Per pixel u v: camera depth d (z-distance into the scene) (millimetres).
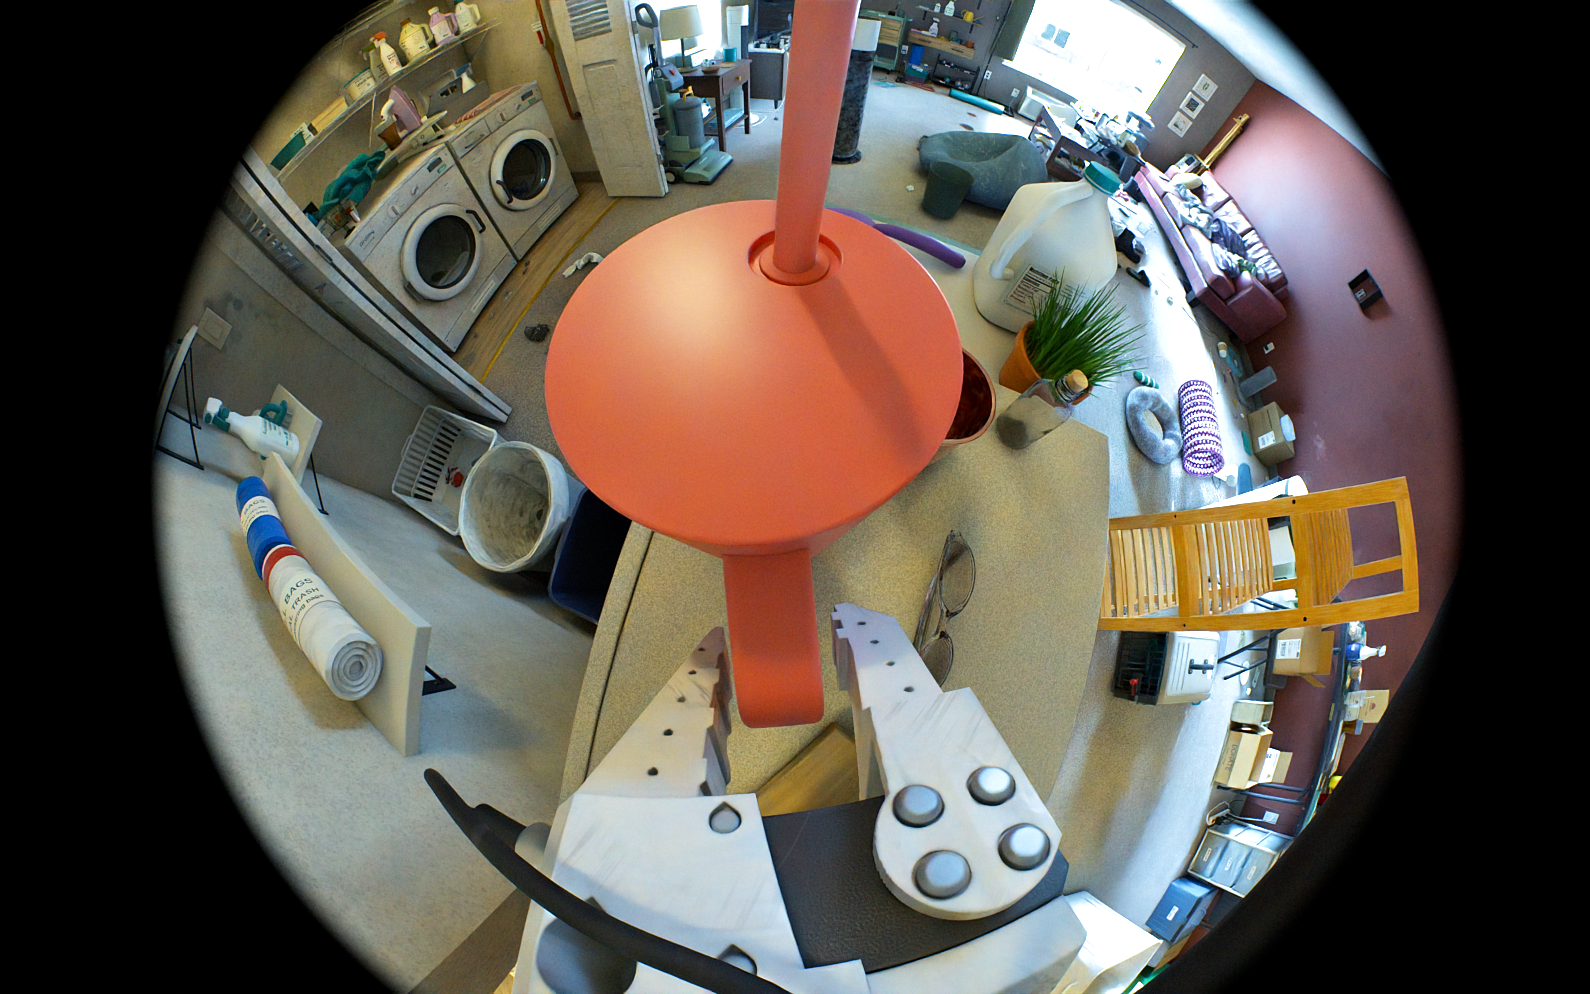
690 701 68
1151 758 1015
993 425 319
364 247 573
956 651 264
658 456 57
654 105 1179
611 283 66
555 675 478
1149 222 2252
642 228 1547
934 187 1537
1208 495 1407
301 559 142
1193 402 1366
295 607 106
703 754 54
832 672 255
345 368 580
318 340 442
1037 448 317
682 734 58
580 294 65
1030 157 1442
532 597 845
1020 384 399
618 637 251
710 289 67
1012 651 266
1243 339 1756
